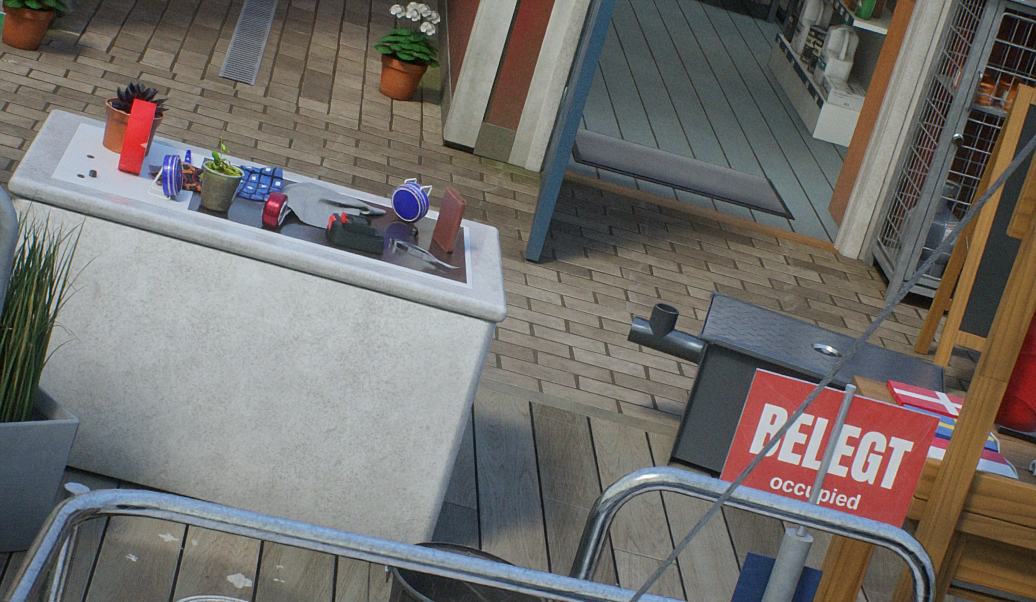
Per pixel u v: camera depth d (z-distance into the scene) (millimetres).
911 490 3187
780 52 10642
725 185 8372
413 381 4577
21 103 6867
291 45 8515
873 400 3145
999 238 6688
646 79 9746
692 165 8513
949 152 7410
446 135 7790
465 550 4164
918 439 3164
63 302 4504
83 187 4483
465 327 4547
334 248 4564
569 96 7334
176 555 4414
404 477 4639
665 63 10179
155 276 4494
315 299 4519
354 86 8213
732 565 5141
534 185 7658
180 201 4565
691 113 9379
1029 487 3480
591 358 6187
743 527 5370
